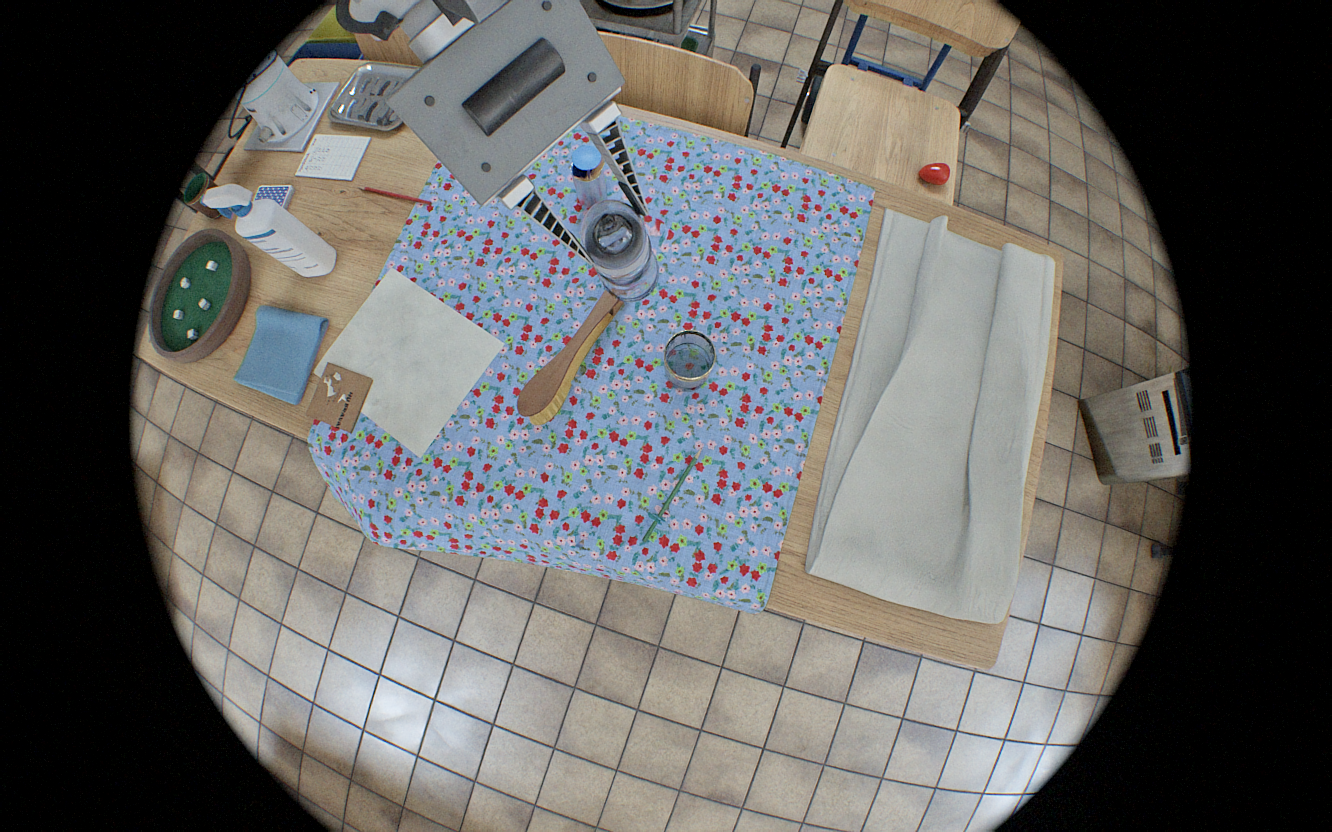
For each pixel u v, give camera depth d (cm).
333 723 132.8
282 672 135.5
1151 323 156.4
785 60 176.4
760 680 136.1
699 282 79.3
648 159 83.7
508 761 131.7
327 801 127.3
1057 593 139.2
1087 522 143.2
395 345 77.5
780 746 132.3
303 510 145.3
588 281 79.4
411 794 129.1
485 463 74.0
